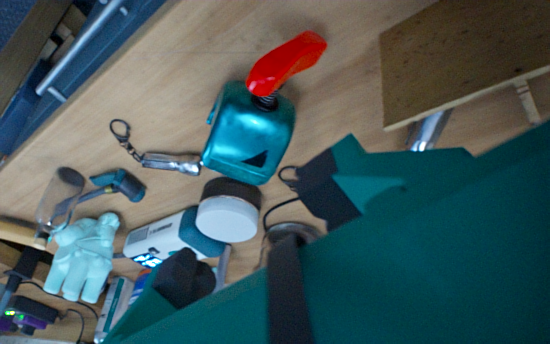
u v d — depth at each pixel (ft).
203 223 1.177
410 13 0.616
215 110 0.786
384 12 0.625
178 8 0.709
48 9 2.936
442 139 0.822
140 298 0.338
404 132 0.831
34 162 1.364
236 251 1.604
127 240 1.623
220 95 0.781
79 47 1.196
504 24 0.484
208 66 0.807
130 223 1.623
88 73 1.469
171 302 0.343
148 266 1.660
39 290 2.663
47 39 2.881
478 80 0.474
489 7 0.514
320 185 0.233
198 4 0.692
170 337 0.173
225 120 0.726
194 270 0.358
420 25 0.593
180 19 0.727
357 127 0.851
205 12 0.702
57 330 3.520
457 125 0.781
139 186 1.277
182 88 0.879
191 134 1.014
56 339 3.442
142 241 1.505
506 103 0.712
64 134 1.162
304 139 0.925
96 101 0.993
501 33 0.481
